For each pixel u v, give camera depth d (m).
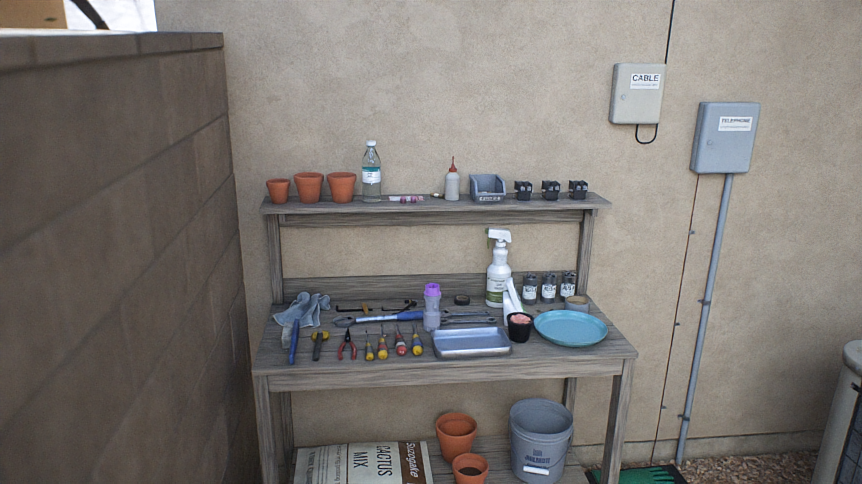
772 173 2.354
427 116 2.128
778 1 2.142
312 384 1.848
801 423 2.777
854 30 2.209
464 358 1.882
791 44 2.198
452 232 2.278
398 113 2.113
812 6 2.162
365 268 2.284
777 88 2.245
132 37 1.165
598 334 2.036
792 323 2.592
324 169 2.145
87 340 0.962
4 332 0.736
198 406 1.589
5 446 0.734
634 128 2.230
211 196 1.795
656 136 2.250
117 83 1.100
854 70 2.258
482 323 2.114
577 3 2.064
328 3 1.973
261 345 1.938
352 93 2.073
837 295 2.573
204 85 1.724
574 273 2.352
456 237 2.286
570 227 2.328
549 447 2.179
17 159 0.771
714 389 2.657
